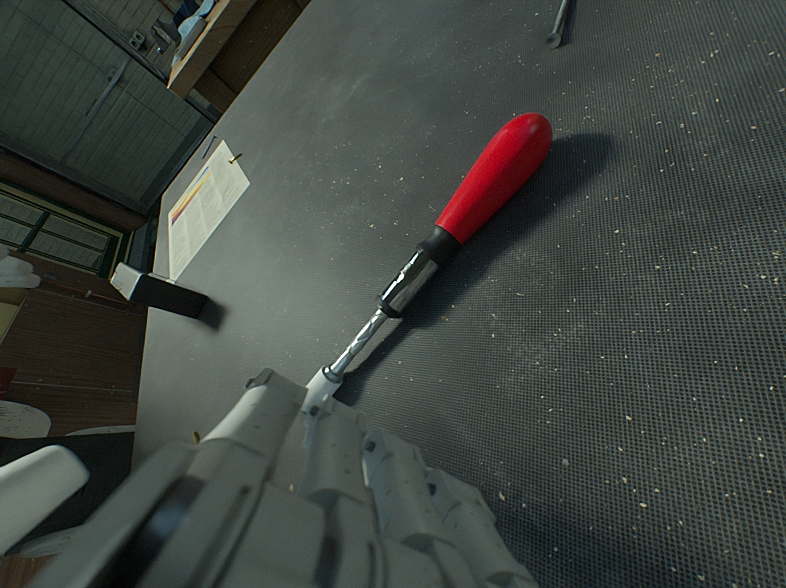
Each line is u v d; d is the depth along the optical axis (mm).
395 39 326
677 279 111
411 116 251
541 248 145
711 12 141
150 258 2670
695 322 104
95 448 371
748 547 80
